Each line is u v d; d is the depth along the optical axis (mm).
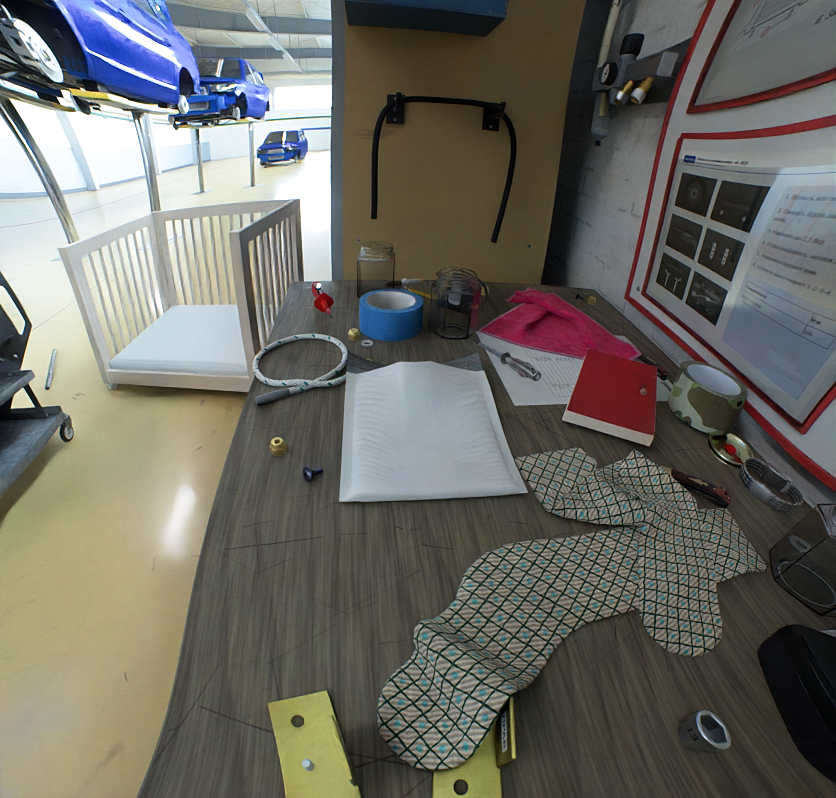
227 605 300
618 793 202
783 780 213
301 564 341
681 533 364
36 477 1422
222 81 6117
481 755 219
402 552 358
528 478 430
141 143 3807
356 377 538
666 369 654
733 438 502
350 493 400
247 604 304
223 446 1690
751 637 280
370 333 665
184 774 199
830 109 401
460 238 1001
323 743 221
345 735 229
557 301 847
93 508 1338
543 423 514
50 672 881
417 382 510
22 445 1400
